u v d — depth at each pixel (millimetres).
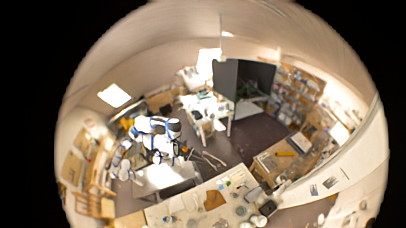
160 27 359
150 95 3042
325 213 1105
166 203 752
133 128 524
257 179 1320
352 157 124
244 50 2459
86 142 938
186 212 718
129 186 1610
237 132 2512
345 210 608
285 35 603
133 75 1595
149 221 624
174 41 1246
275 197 688
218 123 2741
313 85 1203
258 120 2838
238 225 656
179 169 1050
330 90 1858
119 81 1350
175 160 984
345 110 1561
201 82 3193
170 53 1651
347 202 678
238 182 880
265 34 876
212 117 1691
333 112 2195
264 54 2785
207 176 1833
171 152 444
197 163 2000
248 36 1261
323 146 769
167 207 730
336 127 2116
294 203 490
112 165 681
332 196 1271
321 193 285
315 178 313
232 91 1846
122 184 1611
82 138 753
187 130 2606
